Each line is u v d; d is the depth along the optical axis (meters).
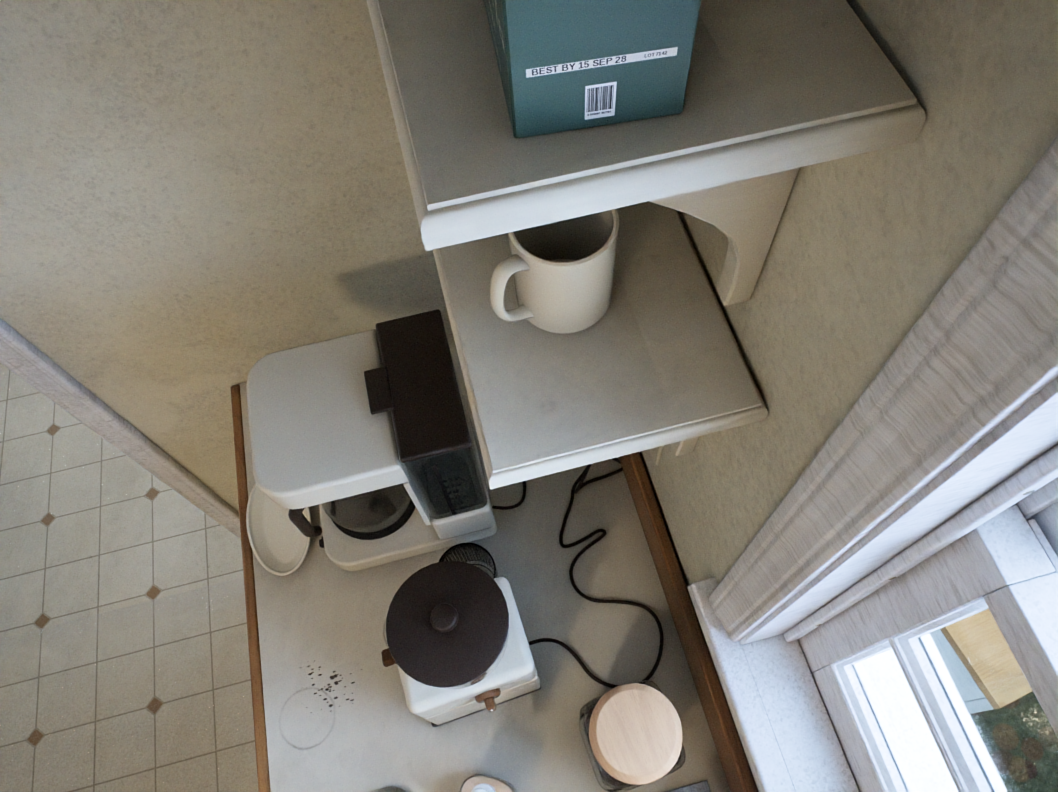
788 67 0.331
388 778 0.996
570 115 0.309
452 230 0.310
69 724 1.896
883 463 0.412
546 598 1.099
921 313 0.364
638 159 0.309
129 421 1.309
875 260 0.392
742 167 0.322
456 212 0.304
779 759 0.777
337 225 1.025
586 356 0.603
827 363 0.472
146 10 0.715
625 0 0.267
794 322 0.504
